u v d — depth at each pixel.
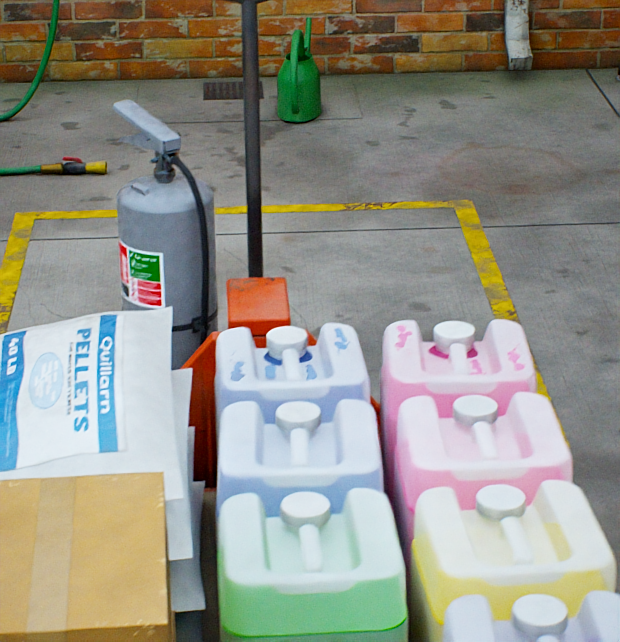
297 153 5.534
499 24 6.281
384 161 5.458
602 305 4.434
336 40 6.269
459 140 5.641
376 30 6.262
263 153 5.536
